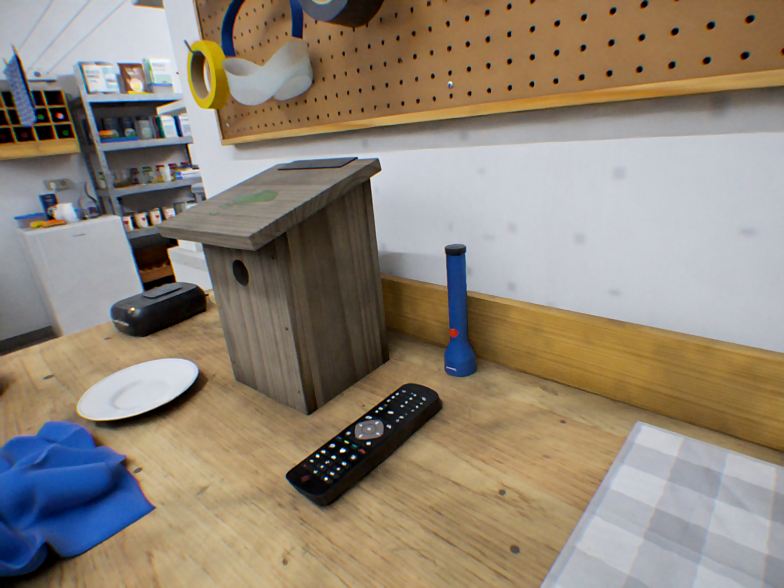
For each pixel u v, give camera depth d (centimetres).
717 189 37.4
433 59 49.7
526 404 48.1
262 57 70.5
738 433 39.7
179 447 46.2
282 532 34.9
